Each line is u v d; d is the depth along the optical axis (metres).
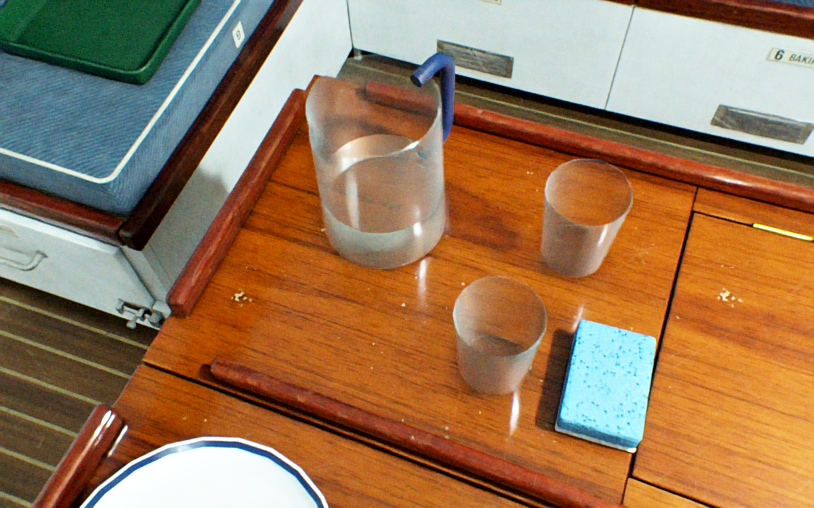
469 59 1.753
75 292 1.494
